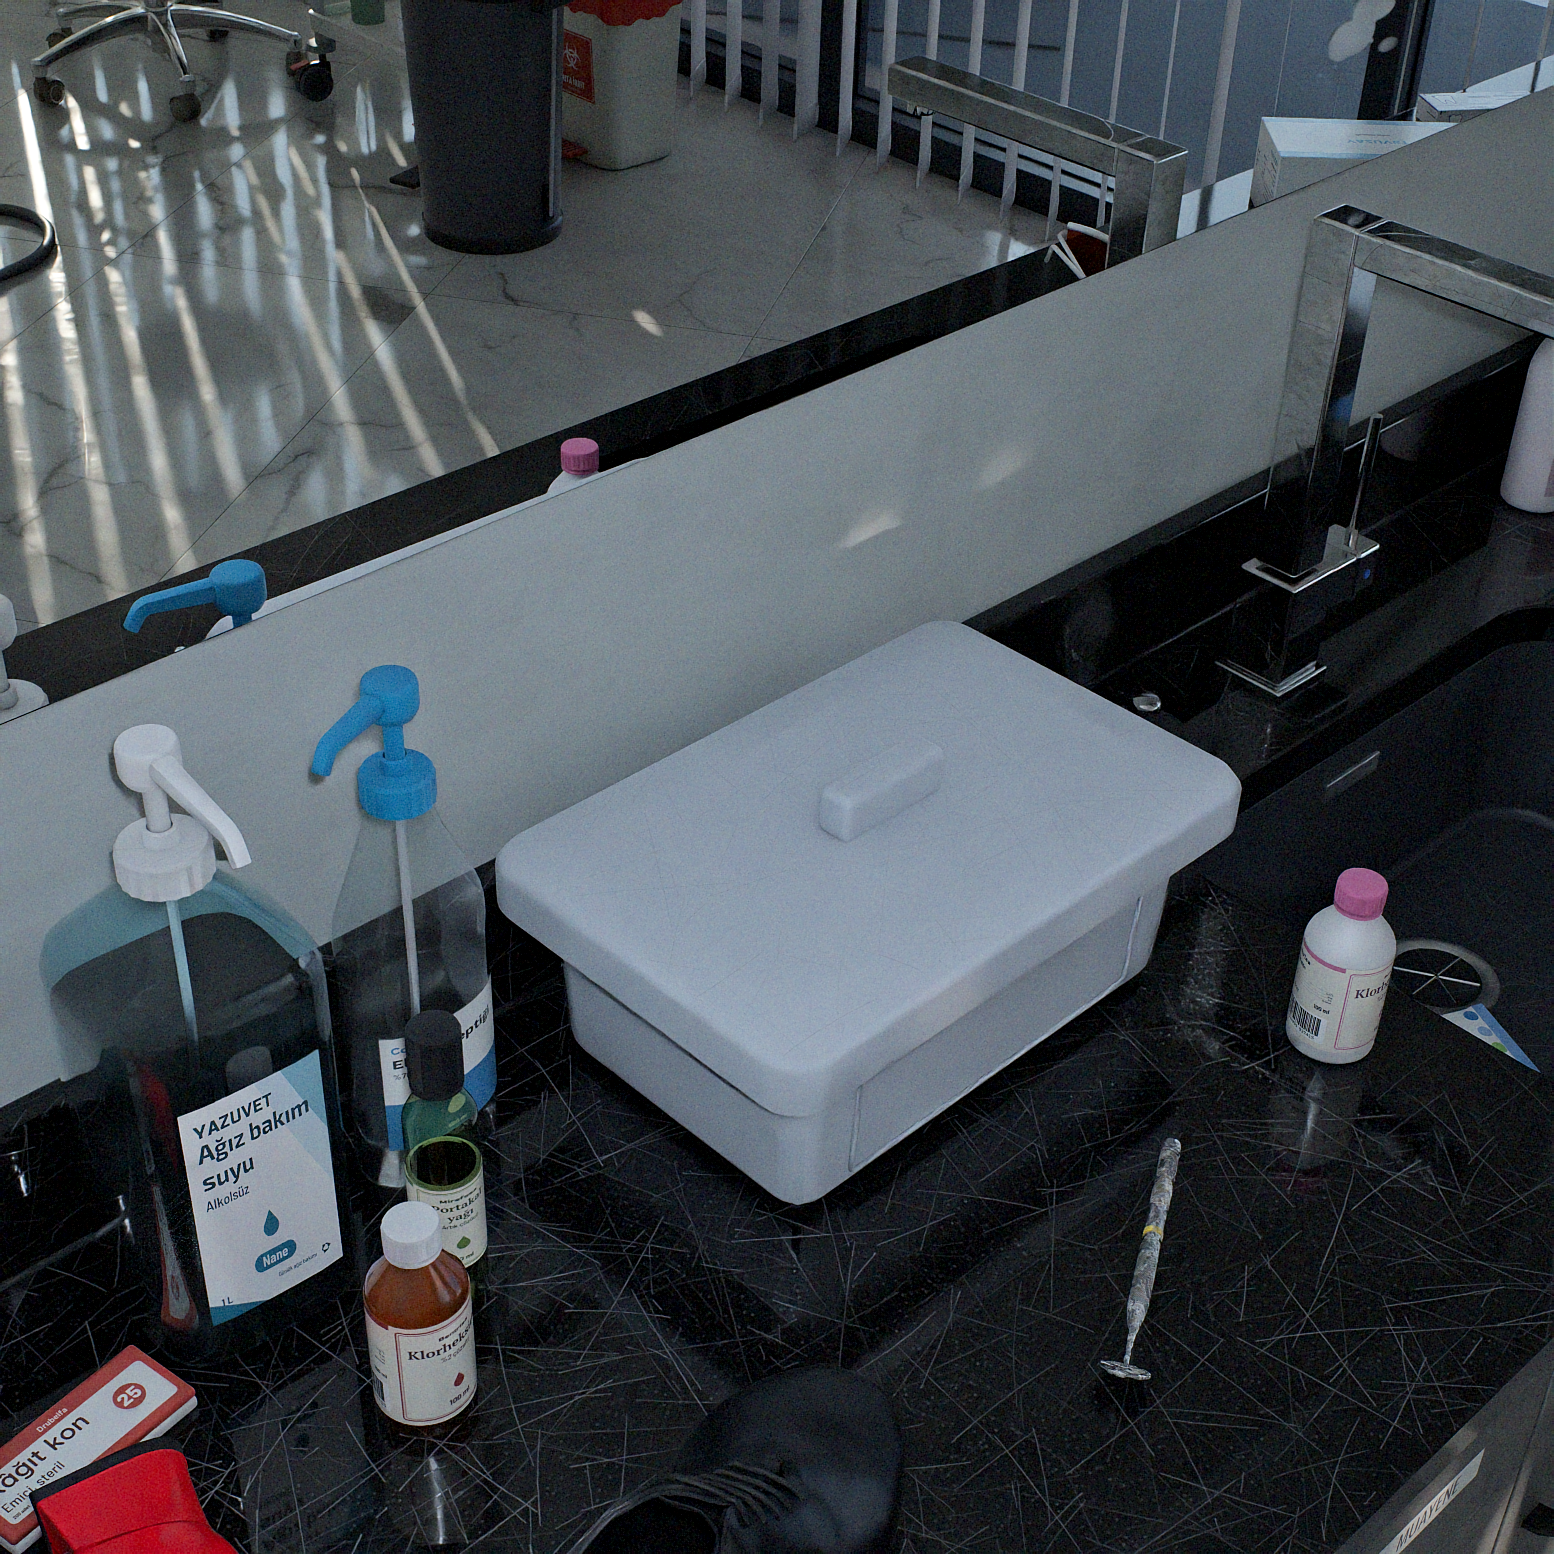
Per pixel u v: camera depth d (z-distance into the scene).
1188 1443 0.990
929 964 1.044
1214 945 1.268
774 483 1.208
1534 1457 1.219
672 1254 1.071
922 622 1.360
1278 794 1.444
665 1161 1.120
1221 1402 1.009
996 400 1.313
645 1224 1.086
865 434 1.243
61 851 0.985
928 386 1.263
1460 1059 1.197
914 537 1.317
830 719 1.203
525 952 1.200
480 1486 0.962
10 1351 1.013
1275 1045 1.202
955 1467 0.976
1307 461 1.388
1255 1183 1.119
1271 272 1.458
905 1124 1.118
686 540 1.179
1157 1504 0.964
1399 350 1.622
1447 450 1.694
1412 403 1.642
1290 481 1.404
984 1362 1.023
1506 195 1.631
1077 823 1.134
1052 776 1.167
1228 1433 0.995
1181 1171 1.124
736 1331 1.034
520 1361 1.017
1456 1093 1.176
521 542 1.097
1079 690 1.236
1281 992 1.237
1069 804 1.147
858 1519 0.907
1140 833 1.131
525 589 1.113
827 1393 0.979
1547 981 1.514
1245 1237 1.090
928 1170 1.120
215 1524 0.943
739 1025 1.008
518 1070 1.170
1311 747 1.447
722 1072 1.023
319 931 1.118
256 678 1.019
